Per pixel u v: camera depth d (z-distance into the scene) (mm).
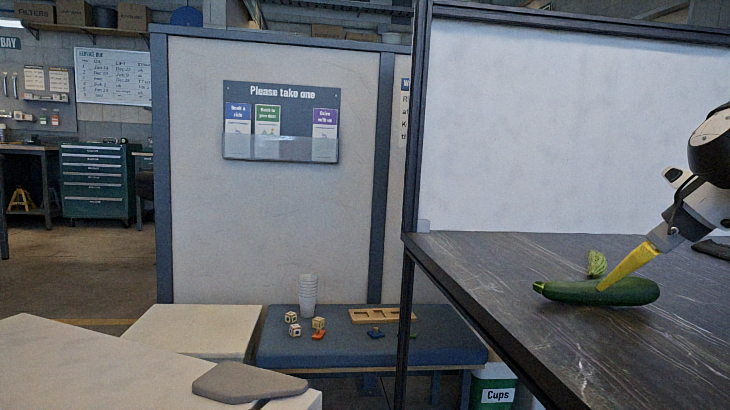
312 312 1628
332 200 1786
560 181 1356
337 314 1669
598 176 1367
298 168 1746
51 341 507
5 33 4811
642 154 1382
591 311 703
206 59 1633
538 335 601
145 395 413
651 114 1364
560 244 1206
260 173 1729
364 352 1393
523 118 1307
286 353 1359
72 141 4855
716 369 529
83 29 4672
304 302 1605
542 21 1218
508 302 725
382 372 1939
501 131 1303
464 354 1440
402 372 1341
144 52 5014
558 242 1231
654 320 678
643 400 454
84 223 5034
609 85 1324
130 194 4852
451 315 1718
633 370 516
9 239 4163
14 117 4878
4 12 4776
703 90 1377
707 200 597
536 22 1216
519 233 1335
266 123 1677
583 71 1306
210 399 412
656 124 1372
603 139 1349
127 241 4318
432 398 1851
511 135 1312
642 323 664
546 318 664
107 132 5118
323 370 1391
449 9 1175
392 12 5192
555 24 1224
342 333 1506
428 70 1240
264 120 1676
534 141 1320
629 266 654
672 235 634
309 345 1406
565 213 1371
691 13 2485
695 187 611
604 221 1401
